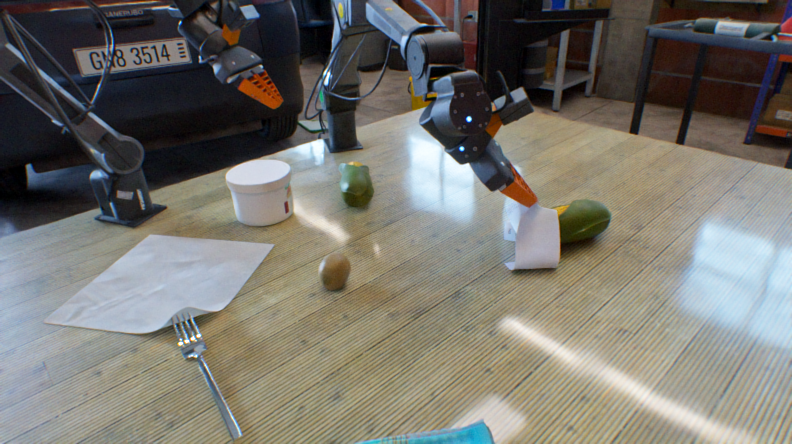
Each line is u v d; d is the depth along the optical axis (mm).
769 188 905
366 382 532
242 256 757
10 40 2008
